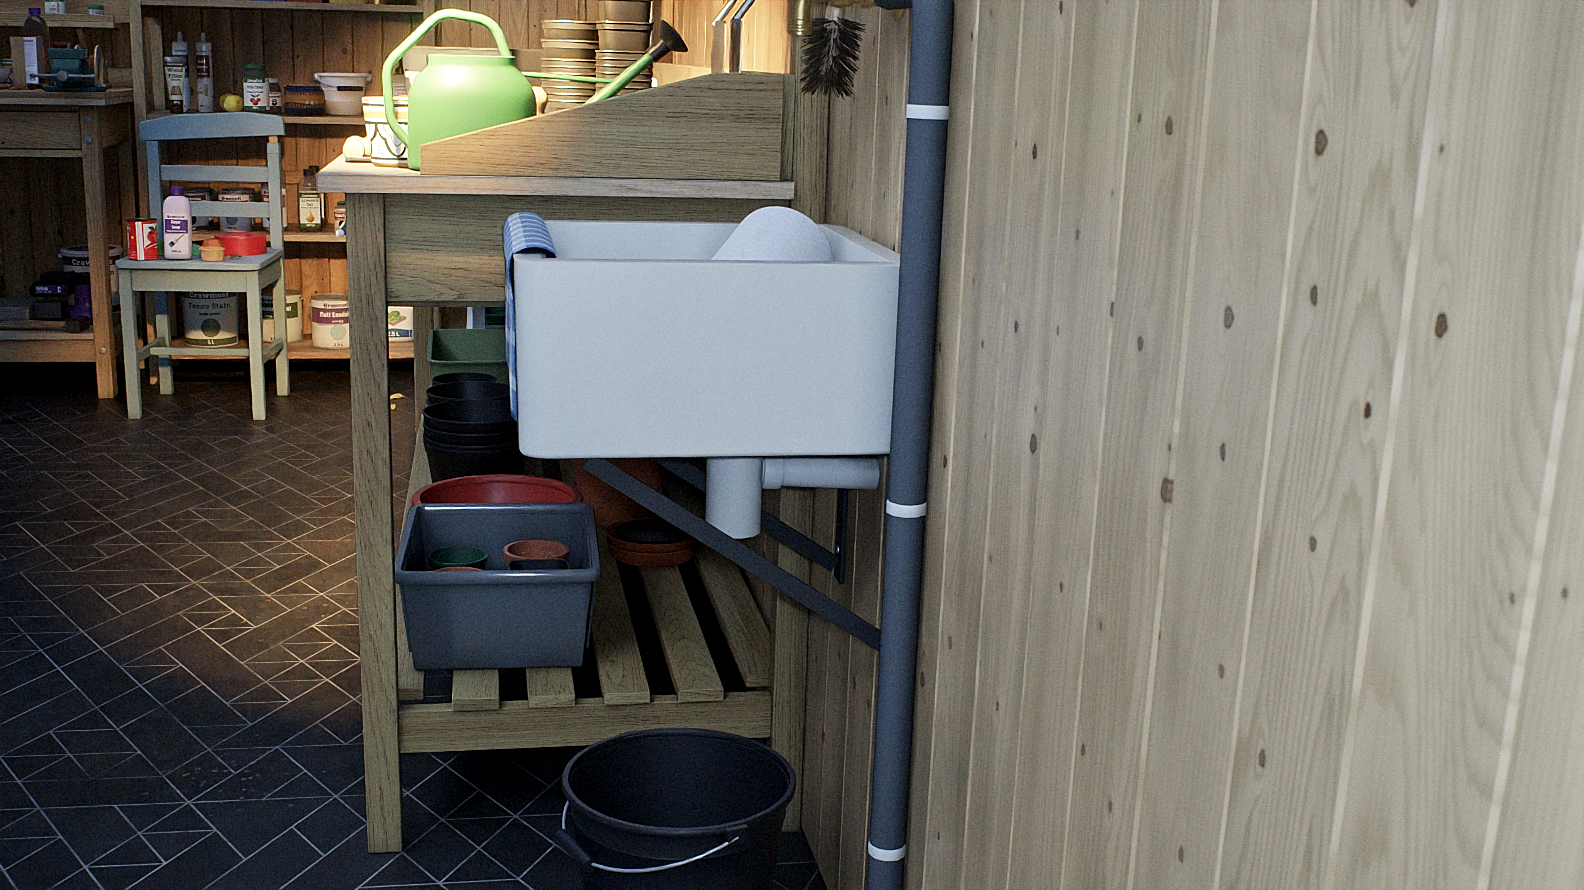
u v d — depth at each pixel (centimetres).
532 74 202.9
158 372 507.6
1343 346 82.6
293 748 250.0
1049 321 126.7
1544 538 67.2
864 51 186.3
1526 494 68.0
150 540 350.6
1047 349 127.2
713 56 223.4
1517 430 68.5
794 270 155.7
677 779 200.9
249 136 478.4
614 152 198.6
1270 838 91.0
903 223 153.9
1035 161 129.3
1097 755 117.2
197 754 246.4
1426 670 75.5
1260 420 92.0
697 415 157.8
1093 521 117.8
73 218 524.8
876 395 160.7
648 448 157.8
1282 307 89.4
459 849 220.5
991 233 140.7
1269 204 90.5
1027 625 132.7
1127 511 111.2
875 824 168.8
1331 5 83.2
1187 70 100.6
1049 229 126.4
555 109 221.5
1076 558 121.2
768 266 155.1
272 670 280.7
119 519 364.9
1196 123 99.5
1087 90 117.7
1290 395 88.3
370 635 210.4
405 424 466.5
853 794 196.6
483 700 216.1
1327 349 84.3
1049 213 126.3
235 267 451.9
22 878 207.4
